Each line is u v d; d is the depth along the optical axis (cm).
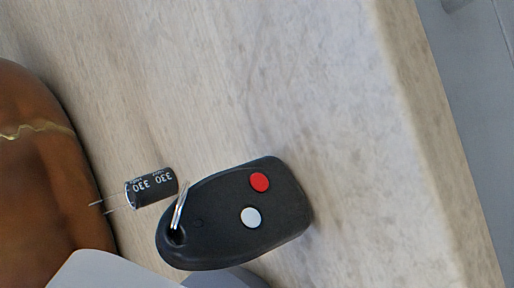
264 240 17.3
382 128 16.0
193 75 21.2
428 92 16.4
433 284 17.6
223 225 16.2
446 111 17.2
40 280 29.8
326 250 20.4
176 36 20.9
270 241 17.7
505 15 28.9
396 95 15.2
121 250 37.6
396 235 17.7
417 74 15.9
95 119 31.1
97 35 26.1
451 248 16.6
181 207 14.8
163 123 24.8
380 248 18.4
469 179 17.9
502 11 28.6
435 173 16.2
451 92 22.2
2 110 28.1
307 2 15.6
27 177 28.4
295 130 18.5
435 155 16.3
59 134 31.0
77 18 27.2
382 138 16.2
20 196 28.0
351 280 20.2
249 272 23.7
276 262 23.1
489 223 23.7
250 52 18.3
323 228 19.9
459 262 16.8
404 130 15.6
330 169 18.3
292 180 19.2
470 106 23.5
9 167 27.5
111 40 25.2
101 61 27.1
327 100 16.9
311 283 22.0
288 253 22.2
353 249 19.4
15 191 27.8
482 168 23.8
